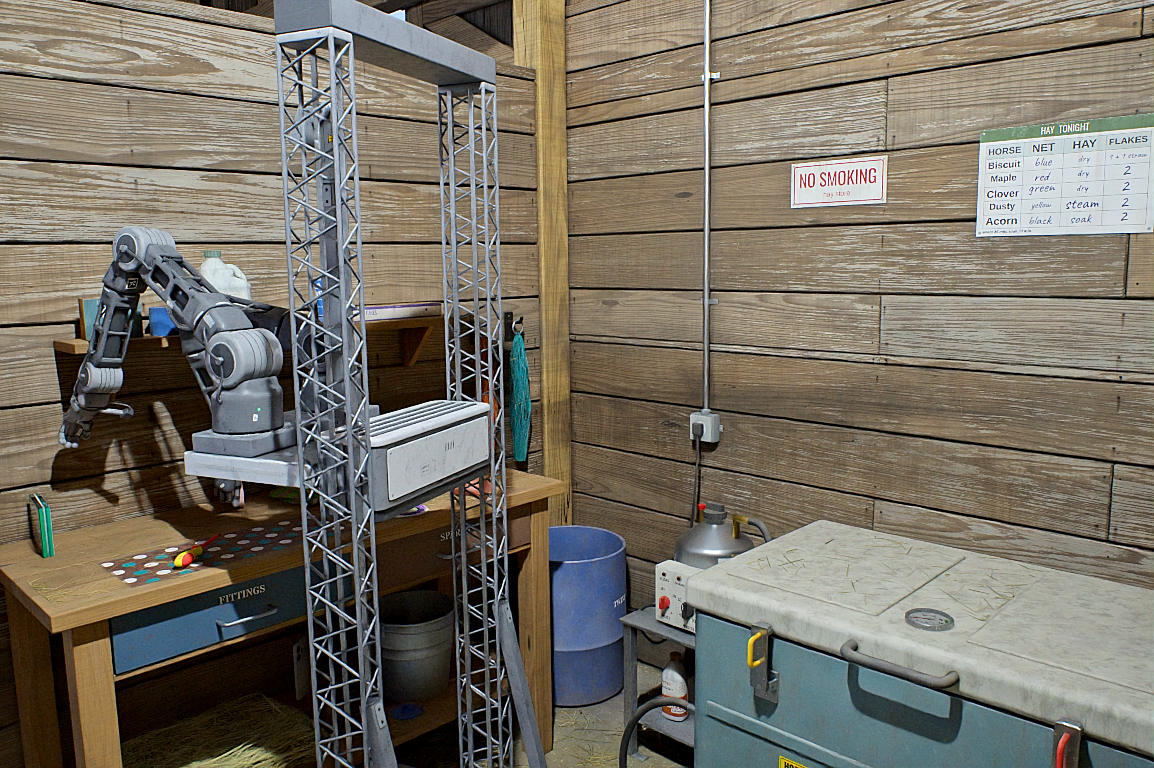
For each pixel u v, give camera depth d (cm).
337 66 151.3
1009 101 219.9
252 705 238.4
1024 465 226.6
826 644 178.9
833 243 257.8
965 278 232.2
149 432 231.4
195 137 233.3
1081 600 183.8
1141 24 198.5
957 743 162.6
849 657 169.0
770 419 279.5
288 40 148.2
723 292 287.0
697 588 201.3
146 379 229.7
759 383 280.8
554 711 296.7
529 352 326.6
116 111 218.8
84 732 173.8
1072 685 148.8
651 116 300.1
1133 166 202.0
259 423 177.5
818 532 232.6
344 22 147.5
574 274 333.5
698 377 297.6
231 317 180.8
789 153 264.6
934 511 245.1
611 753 270.6
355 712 246.9
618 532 331.7
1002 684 154.6
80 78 212.5
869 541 224.6
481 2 377.4
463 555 209.2
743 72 272.7
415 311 274.9
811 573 202.6
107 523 224.9
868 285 251.5
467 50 184.5
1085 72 207.3
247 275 246.9
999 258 225.6
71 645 171.6
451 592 299.2
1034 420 223.7
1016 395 226.2
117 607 173.6
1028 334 222.6
